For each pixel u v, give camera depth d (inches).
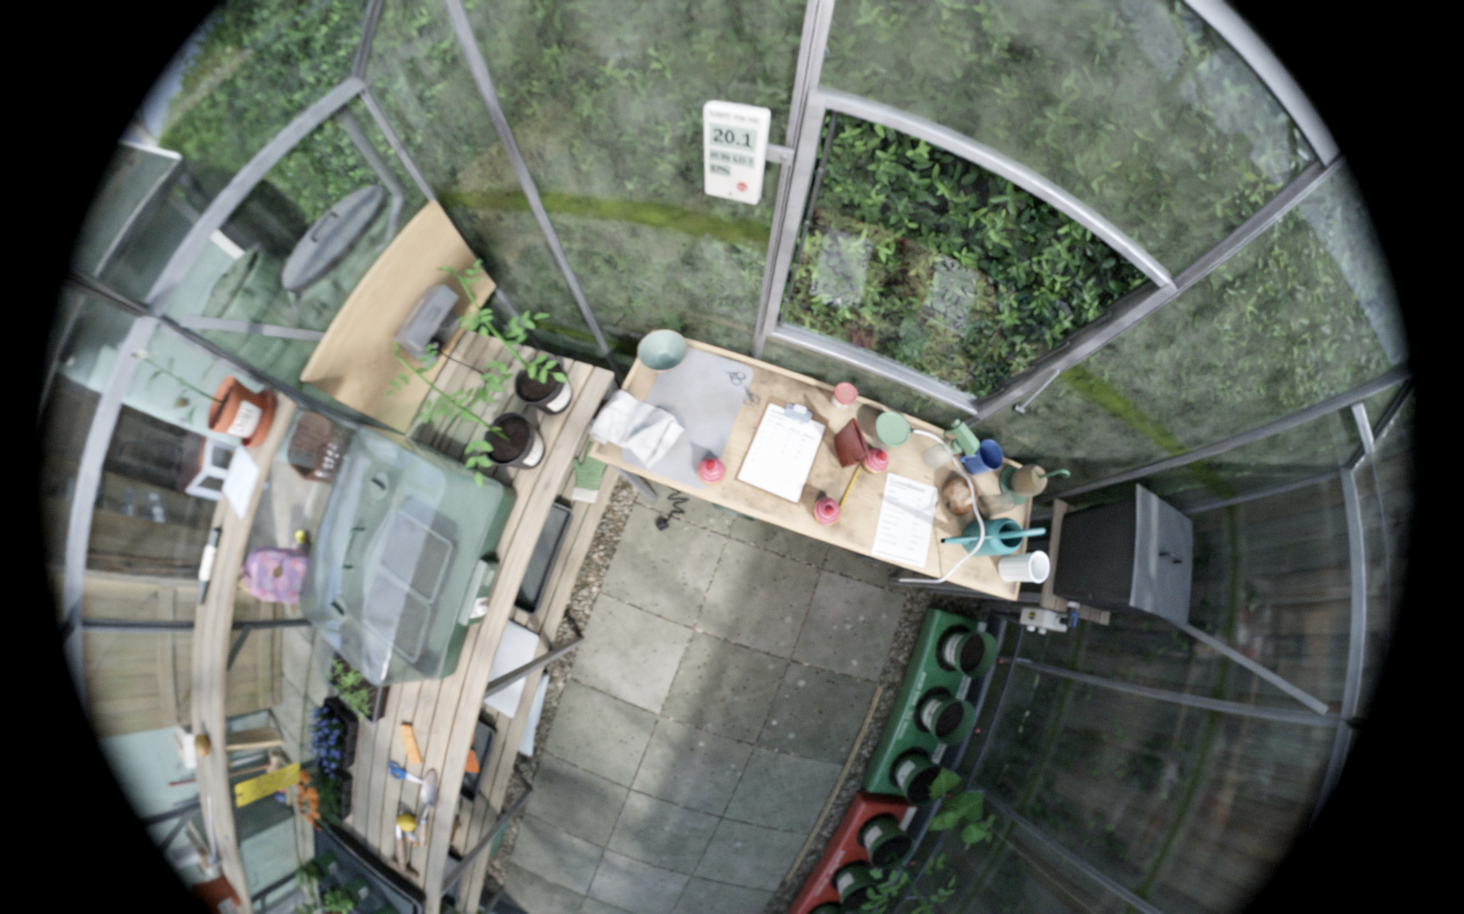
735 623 58.87
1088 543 29.81
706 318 49.28
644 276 45.11
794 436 34.60
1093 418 35.29
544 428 34.27
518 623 46.68
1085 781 28.65
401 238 22.54
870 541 32.24
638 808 48.34
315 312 24.05
